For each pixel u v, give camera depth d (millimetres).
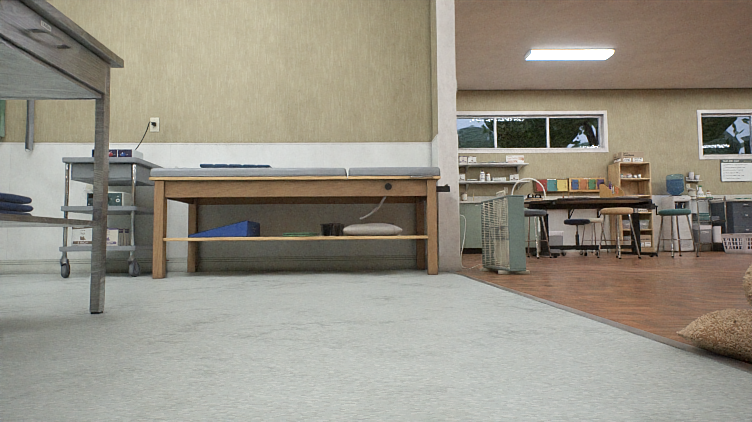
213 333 1164
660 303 1647
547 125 8769
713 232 8309
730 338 872
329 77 3843
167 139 3773
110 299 1911
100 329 1243
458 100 8671
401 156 3809
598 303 1652
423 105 3850
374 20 3885
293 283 2543
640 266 3890
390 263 3744
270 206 3753
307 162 3785
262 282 2628
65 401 679
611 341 1037
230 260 3709
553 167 8639
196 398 680
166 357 927
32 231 3689
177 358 917
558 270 3443
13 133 3742
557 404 642
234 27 3848
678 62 7508
